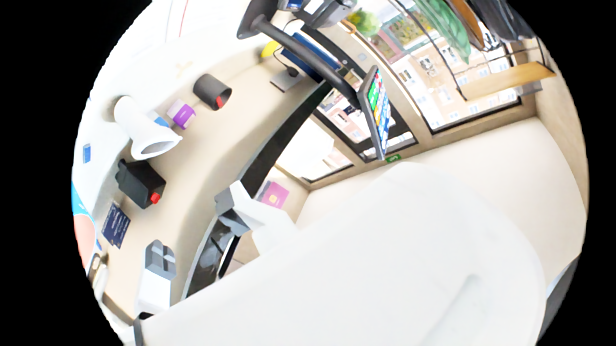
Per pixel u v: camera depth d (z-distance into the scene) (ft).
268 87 1.568
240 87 1.333
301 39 1.516
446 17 1.033
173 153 0.855
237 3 0.365
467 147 4.521
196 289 0.499
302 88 1.912
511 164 2.693
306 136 1.432
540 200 1.479
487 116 3.595
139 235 0.540
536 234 1.343
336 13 0.869
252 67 1.449
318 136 1.498
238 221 0.196
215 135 1.133
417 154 6.653
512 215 2.243
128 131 0.239
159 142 0.356
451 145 5.241
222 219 0.176
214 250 0.632
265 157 0.928
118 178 0.323
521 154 2.376
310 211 11.652
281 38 0.828
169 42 0.235
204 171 1.040
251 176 0.851
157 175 0.634
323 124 7.241
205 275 0.560
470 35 1.224
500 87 1.636
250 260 9.493
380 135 1.087
